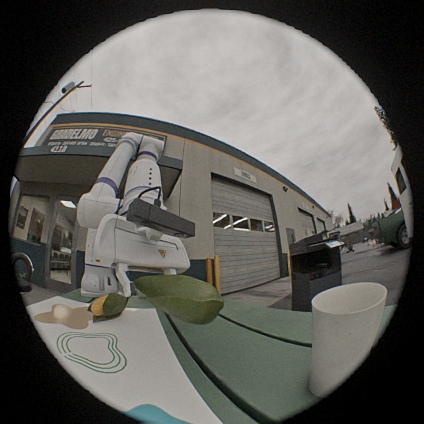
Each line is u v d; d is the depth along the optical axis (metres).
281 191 6.528
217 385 0.093
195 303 0.131
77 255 1.771
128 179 0.278
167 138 3.742
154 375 0.087
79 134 2.047
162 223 0.188
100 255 0.134
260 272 4.417
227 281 3.668
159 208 0.188
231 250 4.039
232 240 4.162
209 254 3.392
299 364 0.082
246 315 0.315
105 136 2.533
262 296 2.707
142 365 0.101
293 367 0.082
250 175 5.322
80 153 1.311
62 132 1.663
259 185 5.474
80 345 0.078
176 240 0.290
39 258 1.091
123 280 0.154
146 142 0.641
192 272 3.034
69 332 0.089
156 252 0.224
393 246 1.507
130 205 0.167
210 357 0.144
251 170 5.512
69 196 1.876
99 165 1.785
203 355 0.150
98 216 0.279
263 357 0.125
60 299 0.182
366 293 0.056
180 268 0.254
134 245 0.192
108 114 2.772
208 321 0.131
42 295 0.727
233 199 4.693
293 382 0.057
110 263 0.153
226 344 0.182
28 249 0.887
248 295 3.010
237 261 4.040
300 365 0.080
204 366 0.128
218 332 0.233
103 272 0.420
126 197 0.242
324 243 1.110
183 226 0.224
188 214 3.410
